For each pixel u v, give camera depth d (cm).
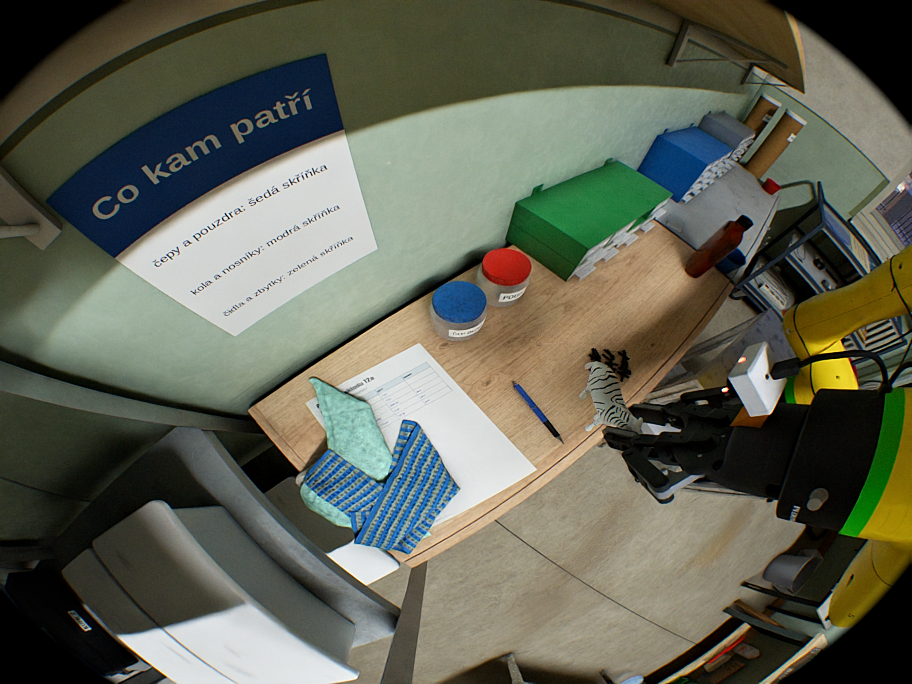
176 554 19.9
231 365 40.9
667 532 106.8
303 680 13.6
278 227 27.3
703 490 76.0
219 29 6.4
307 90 15.6
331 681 14.0
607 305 58.6
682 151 56.4
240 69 10.8
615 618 88.6
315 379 51.6
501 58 20.3
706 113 59.6
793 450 11.2
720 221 70.2
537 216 51.2
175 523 21.6
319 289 40.8
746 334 66.7
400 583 101.2
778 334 66.9
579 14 14.7
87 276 15.8
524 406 51.7
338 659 16.7
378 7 9.9
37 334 14.0
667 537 105.7
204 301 28.3
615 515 112.0
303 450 48.6
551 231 51.8
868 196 52.0
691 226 68.2
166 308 25.3
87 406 19.3
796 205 101.8
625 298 59.2
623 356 54.3
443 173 34.9
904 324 68.2
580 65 24.8
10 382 10.5
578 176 55.8
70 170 8.5
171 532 20.9
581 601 95.2
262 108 15.1
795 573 61.7
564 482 118.5
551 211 51.4
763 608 70.2
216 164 17.1
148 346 26.8
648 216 58.6
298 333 46.4
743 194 77.9
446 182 36.9
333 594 29.7
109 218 13.9
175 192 16.7
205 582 19.0
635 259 62.9
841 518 5.7
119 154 10.6
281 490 58.6
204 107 12.1
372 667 77.0
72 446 24.4
